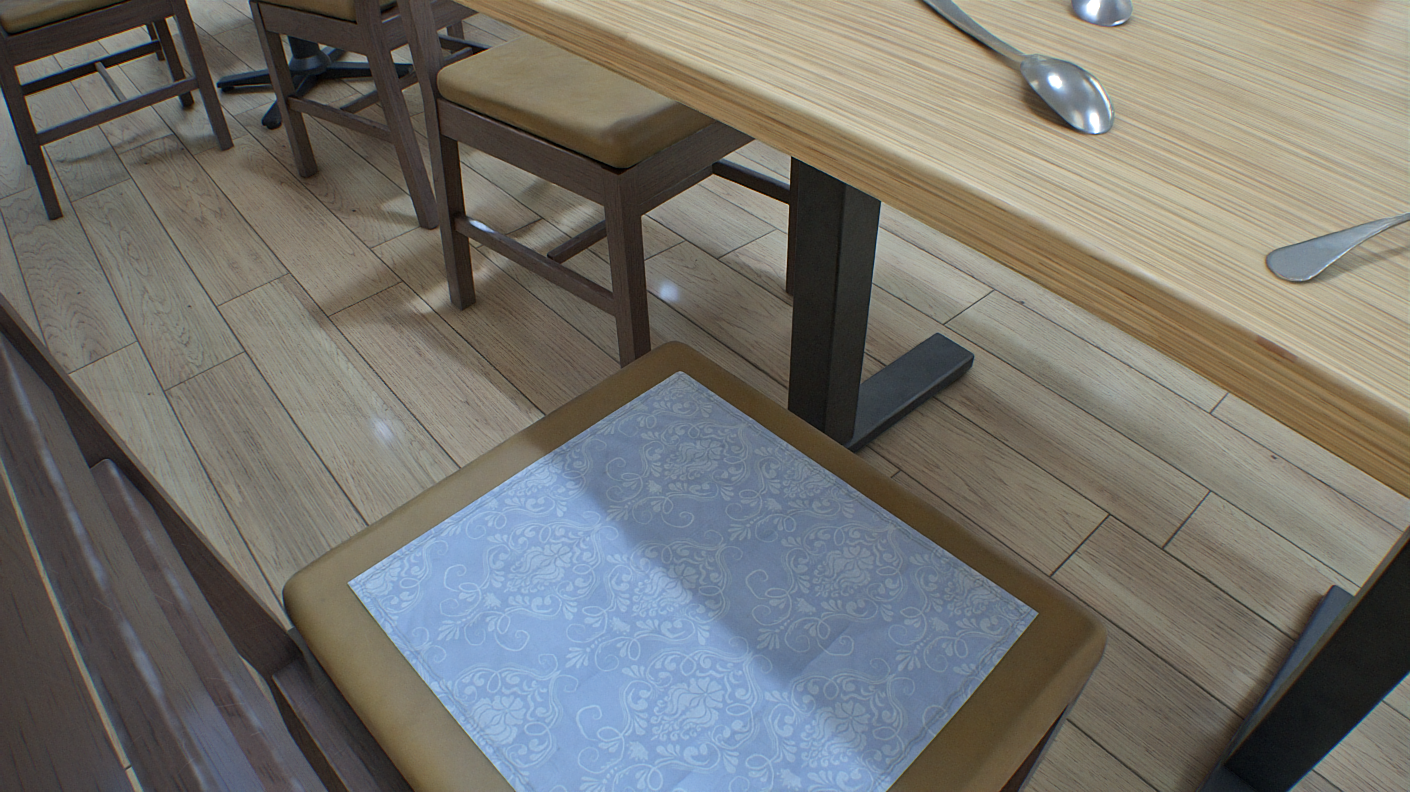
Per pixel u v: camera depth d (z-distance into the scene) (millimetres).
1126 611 1096
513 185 1889
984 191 379
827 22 528
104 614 249
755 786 485
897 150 406
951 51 495
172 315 1589
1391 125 444
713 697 526
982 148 407
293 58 2283
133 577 296
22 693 144
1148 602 1105
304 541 1200
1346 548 1151
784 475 654
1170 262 340
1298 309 318
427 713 519
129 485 432
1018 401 1382
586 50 555
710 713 519
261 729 324
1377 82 489
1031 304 1563
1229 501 1223
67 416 407
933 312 1547
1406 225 366
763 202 1817
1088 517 1210
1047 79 431
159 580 375
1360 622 699
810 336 1137
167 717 225
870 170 422
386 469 1297
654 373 738
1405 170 405
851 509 630
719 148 1212
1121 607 1101
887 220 1764
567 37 564
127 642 242
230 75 2451
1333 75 494
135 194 1947
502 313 1563
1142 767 942
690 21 530
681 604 574
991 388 1405
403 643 554
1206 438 1316
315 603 577
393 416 1379
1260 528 1184
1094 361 1450
